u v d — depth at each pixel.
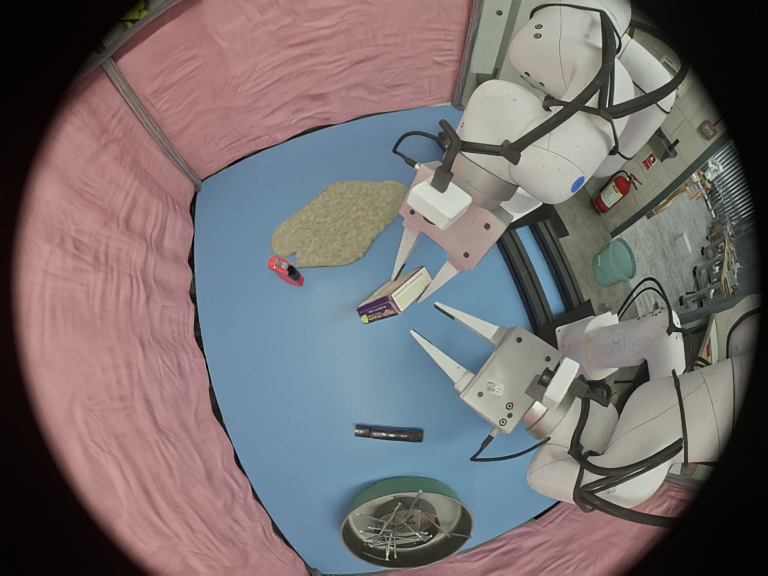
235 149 0.584
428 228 0.275
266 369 0.472
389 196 0.555
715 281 1.261
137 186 0.312
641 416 0.097
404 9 0.314
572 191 0.149
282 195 0.578
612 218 1.447
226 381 0.461
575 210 1.575
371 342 0.488
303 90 0.504
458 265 0.286
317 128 0.947
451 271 0.299
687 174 0.499
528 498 0.377
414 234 0.305
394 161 0.602
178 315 0.436
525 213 0.507
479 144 0.162
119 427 0.155
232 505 0.295
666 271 1.453
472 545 0.342
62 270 0.107
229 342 0.485
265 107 0.496
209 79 0.329
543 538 0.256
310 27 0.313
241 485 0.361
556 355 0.232
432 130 0.637
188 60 0.238
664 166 0.693
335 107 0.585
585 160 0.123
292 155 0.615
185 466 0.247
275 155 0.618
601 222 1.558
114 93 0.138
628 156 0.195
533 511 0.361
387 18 0.338
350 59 0.450
